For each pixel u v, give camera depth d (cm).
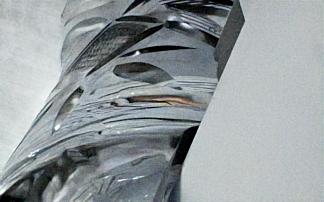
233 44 11.2
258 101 5.9
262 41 6.3
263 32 6.3
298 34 5.5
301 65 5.2
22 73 26.3
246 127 6.0
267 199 5.0
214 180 6.3
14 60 26.2
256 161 5.5
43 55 26.0
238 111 6.3
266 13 6.4
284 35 5.8
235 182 5.8
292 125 5.0
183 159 8.6
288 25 5.8
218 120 6.8
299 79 5.2
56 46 25.9
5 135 27.1
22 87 26.5
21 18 25.7
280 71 5.6
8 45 26.0
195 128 8.3
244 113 6.1
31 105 26.6
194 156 7.2
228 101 6.7
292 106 5.1
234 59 6.9
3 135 27.1
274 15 6.2
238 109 6.3
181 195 7.2
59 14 25.5
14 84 26.4
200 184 6.7
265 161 5.3
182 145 8.4
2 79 26.4
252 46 6.5
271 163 5.2
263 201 5.1
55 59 26.0
